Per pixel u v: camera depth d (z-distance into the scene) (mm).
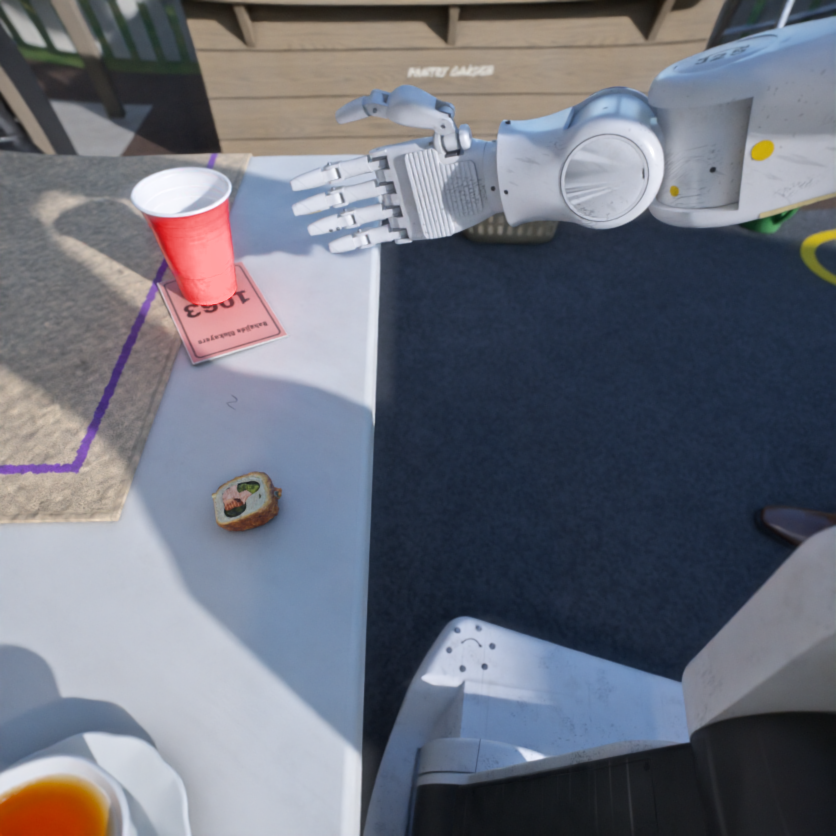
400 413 1531
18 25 3029
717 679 313
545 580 1227
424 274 1927
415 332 1741
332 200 506
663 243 2041
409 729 745
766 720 293
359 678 392
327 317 624
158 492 479
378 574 1235
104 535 453
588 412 1533
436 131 433
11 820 296
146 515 465
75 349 585
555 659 750
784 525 1270
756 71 345
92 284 655
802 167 361
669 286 1881
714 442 1467
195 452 506
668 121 387
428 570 1240
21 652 395
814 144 352
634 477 1398
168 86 2971
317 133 2224
